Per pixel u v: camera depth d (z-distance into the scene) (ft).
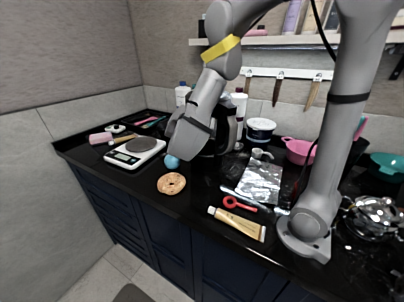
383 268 1.100
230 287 1.908
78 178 2.786
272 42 1.817
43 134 2.305
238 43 1.107
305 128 2.389
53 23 2.107
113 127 2.932
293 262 1.131
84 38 2.437
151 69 3.279
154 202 1.607
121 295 3.255
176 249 2.178
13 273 2.451
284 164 2.099
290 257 1.158
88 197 3.086
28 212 2.404
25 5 1.868
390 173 1.634
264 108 2.537
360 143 2.006
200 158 1.865
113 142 2.479
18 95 2.014
